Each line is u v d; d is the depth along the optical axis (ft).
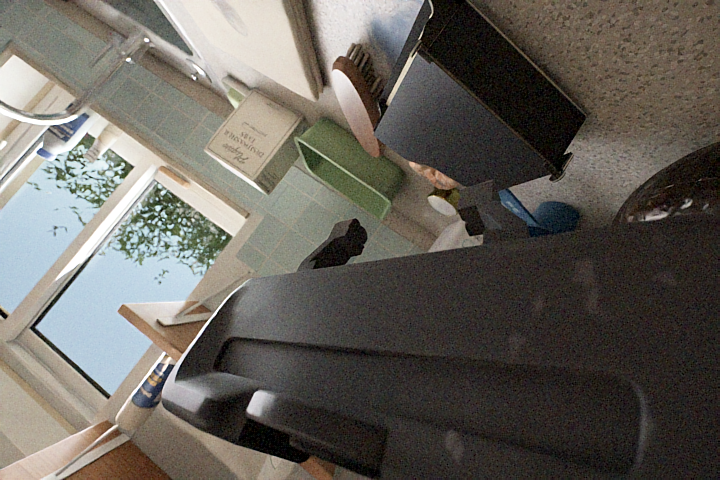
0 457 2.209
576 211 1.033
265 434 0.324
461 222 1.668
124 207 3.085
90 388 2.776
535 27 0.618
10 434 2.259
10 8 2.943
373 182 1.551
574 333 0.183
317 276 0.403
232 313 0.473
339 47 1.054
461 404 0.199
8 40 2.873
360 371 0.265
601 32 0.558
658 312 0.166
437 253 0.304
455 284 0.261
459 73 0.574
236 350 0.407
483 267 0.256
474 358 0.208
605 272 0.197
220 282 2.362
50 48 2.830
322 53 1.146
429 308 0.259
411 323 0.259
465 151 0.742
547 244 0.236
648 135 0.669
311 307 0.362
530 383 0.185
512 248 0.253
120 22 2.452
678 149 0.656
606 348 0.169
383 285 0.314
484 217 0.356
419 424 0.198
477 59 0.582
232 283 2.190
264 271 2.336
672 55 0.525
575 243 0.223
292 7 0.958
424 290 0.276
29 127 3.185
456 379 0.212
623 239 0.204
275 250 2.362
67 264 2.889
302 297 0.389
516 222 0.302
